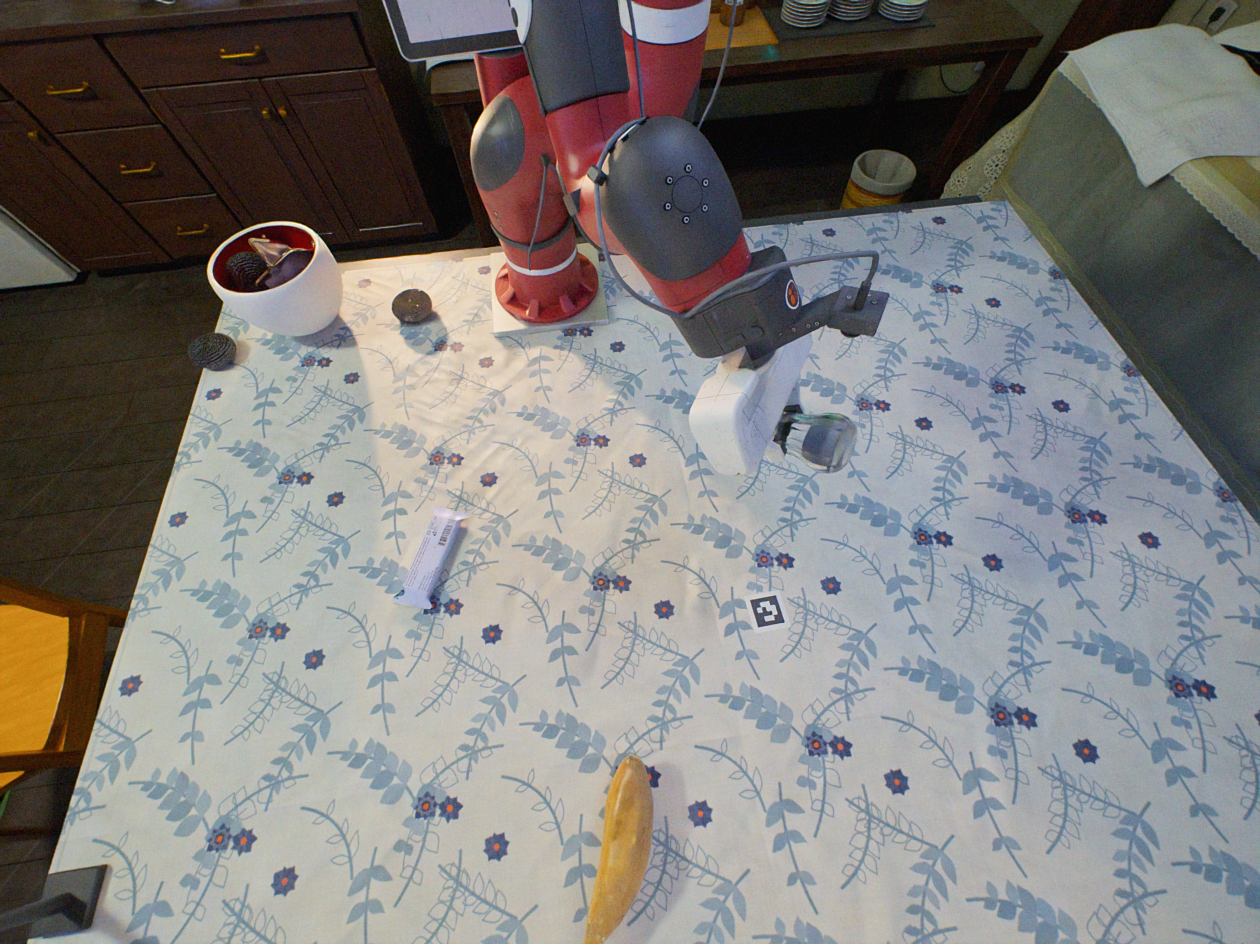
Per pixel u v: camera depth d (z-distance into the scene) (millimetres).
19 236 1964
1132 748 621
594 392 883
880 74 2386
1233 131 1293
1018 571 724
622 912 523
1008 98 2560
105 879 579
